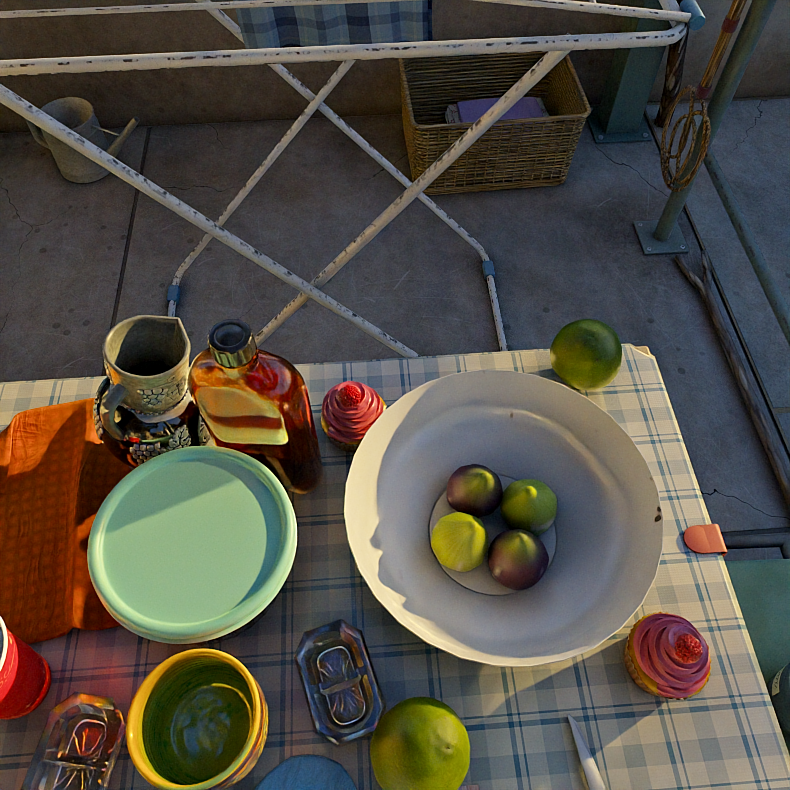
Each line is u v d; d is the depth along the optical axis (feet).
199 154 6.703
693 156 5.304
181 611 1.673
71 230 6.156
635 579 1.818
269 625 1.926
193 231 6.147
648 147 6.753
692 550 2.034
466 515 1.946
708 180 6.483
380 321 5.603
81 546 2.002
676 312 5.650
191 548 1.760
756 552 4.563
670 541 2.054
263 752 1.757
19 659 1.652
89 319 5.617
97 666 1.868
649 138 6.791
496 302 5.617
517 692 1.832
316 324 5.587
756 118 6.973
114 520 1.788
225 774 1.480
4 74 2.469
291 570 2.009
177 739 1.709
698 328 5.562
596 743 1.767
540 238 6.098
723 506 4.740
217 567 1.737
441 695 1.828
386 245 6.054
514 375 2.088
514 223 6.197
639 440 2.237
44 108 6.203
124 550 1.746
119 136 6.146
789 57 6.804
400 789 1.547
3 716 1.705
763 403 5.183
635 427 2.262
